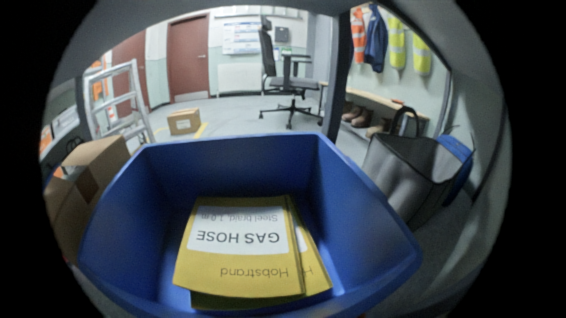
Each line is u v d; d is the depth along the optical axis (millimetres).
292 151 311
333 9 202
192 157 271
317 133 298
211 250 190
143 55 1554
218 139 264
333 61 308
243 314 142
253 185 340
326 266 230
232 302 140
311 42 2464
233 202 285
